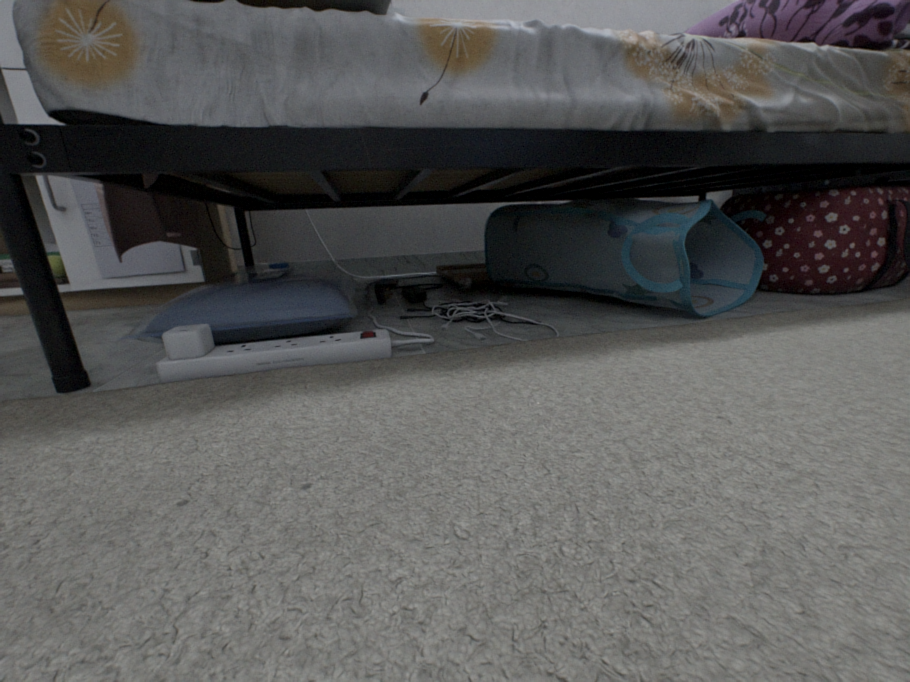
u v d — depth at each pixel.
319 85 0.527
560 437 0.347
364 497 0.281
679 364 0.505
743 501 0.260
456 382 0.479
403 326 0.788
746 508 0.254
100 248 1.093
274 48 0.508
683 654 0.171
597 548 0.228
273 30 0.501
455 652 0.176
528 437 0.350
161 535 0.254
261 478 0.308
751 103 0.647
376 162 0.544
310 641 0.184
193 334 0.521
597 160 0.621
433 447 0.341
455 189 1.378
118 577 0.224
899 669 0.162
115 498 0.293
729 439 0.332
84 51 0.465
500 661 0.172
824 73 0.714
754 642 0.174
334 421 0.395
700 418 0.369
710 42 0.653
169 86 0.493
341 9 0.553
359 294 1.208
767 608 0.189
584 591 0.202
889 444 0.314
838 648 0.171
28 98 0.981
